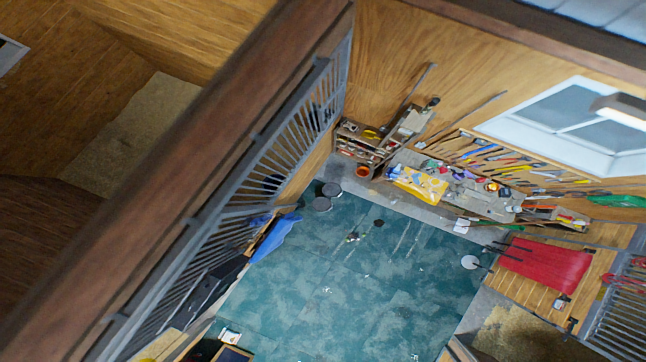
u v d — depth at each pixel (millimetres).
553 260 2252
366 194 3259
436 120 1654
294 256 3122
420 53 1101
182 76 3177
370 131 2187
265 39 664
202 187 843
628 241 1999
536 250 2468
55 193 2599
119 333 821
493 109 1291
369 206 3235
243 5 1260
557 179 1742
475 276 3115
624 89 879
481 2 817
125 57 2902
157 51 2563
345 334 2987
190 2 1425
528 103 1139
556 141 1526
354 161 3327
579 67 864
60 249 1717
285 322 2999
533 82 1010
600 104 668
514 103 1181
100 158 3135
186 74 3005
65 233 1936
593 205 2027
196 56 2256
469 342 2992
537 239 2730
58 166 2997
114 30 2446
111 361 916
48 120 2622
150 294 846
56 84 2495
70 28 2329
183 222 841
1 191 2190
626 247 1985
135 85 3212
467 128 1596
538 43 828
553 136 1531
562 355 2892
